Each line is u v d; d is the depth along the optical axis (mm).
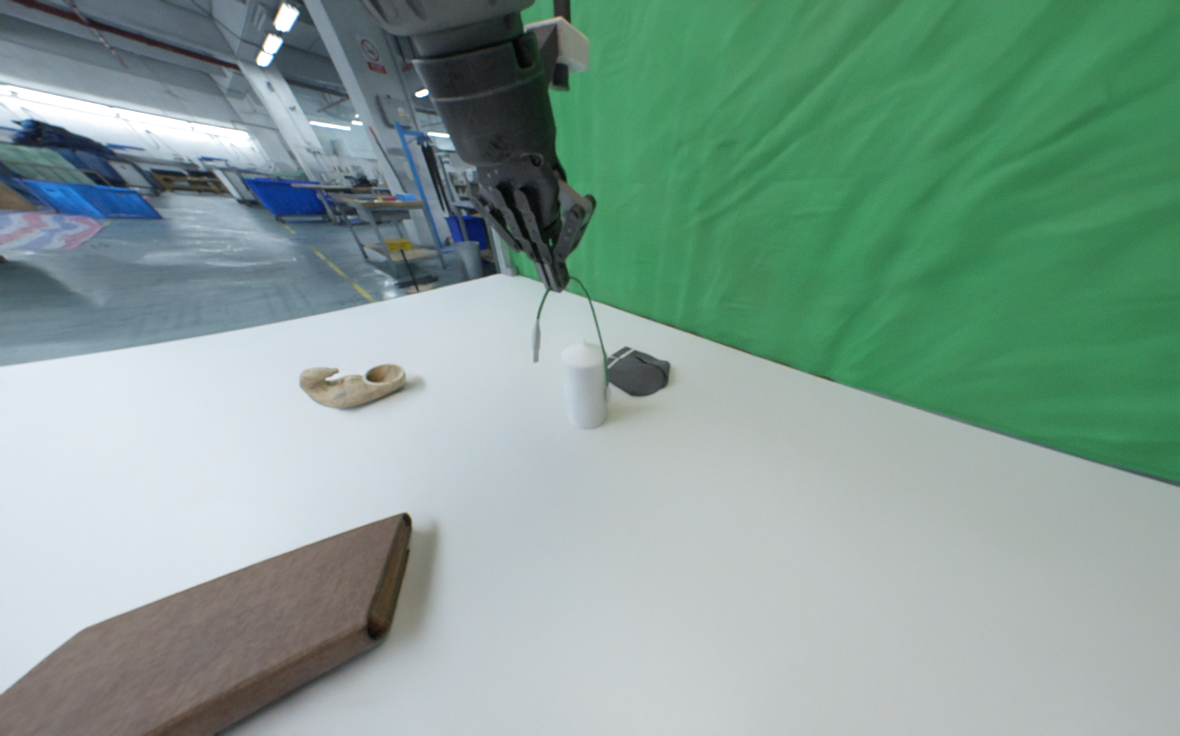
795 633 257
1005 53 343
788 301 548
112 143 11488
